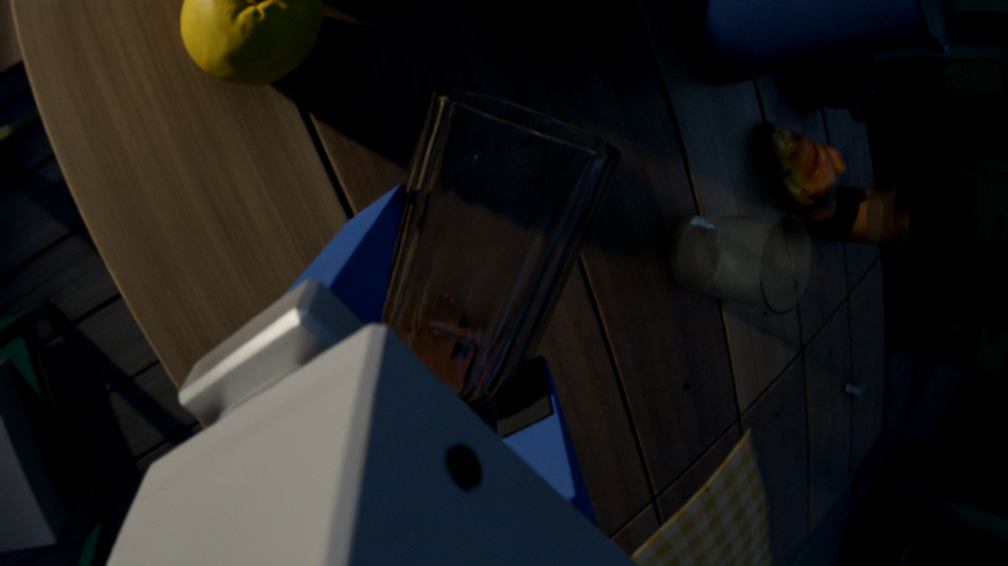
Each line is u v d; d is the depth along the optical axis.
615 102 0.361
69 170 0.210
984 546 2.192
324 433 0.054
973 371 4.470
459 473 0.061
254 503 0.052
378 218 0.132
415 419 0.062
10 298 0.714
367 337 0.065
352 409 0.054
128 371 0.845
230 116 0.246
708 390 0.462
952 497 2.428
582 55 0.342
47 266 0.746
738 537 0.548
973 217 1.646
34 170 0.708
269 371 0.080
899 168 1.569
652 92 0.377
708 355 0.454
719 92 0.415
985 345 1.479
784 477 0.579
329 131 0.273
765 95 0.449
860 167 0.571
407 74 0.288
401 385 0.063
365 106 0.280
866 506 2.846
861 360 0.649
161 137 0.231
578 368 0.380
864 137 0.572
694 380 0.449
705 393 0.461
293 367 0.079
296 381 0.069
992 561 2.122
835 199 0.475
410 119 0.294
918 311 1.743
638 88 0.370
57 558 0.785
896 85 1.425
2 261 0.697
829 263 0.551
